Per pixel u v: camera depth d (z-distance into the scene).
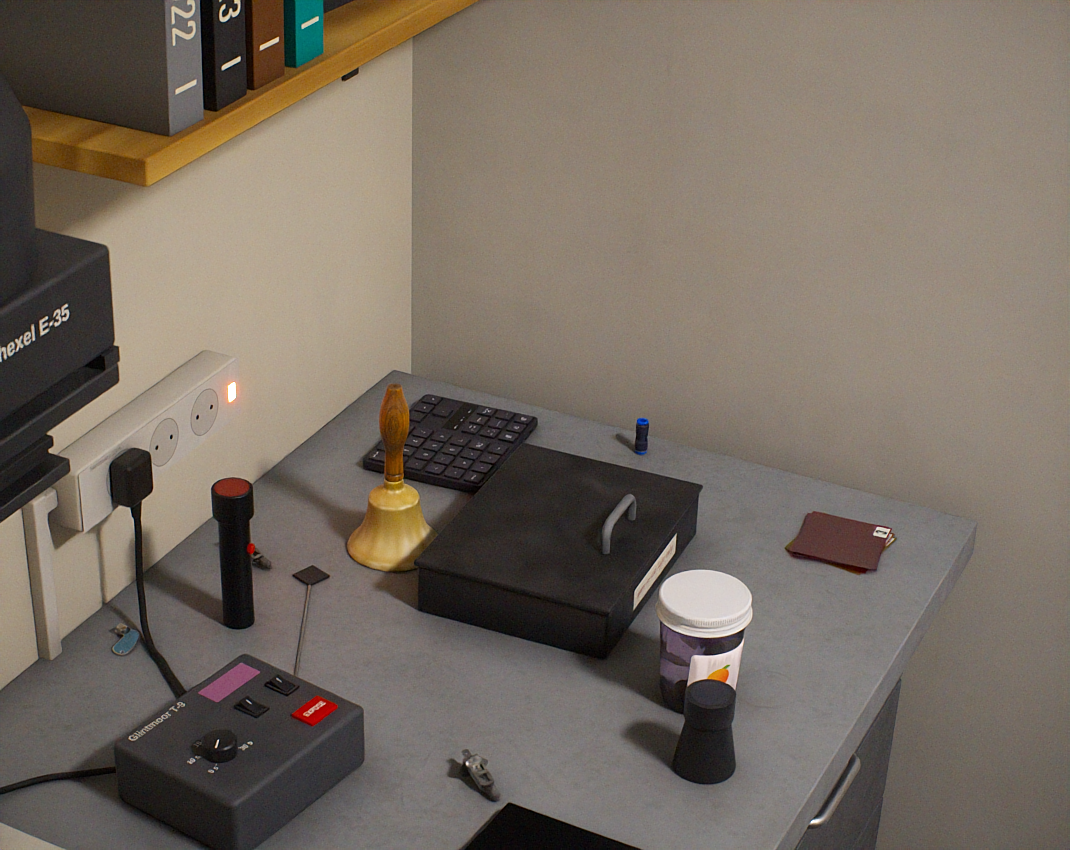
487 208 2.085
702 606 1.630
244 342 1.896
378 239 2.079
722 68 1.904
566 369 2.126
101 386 1.014
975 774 2.114
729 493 1.973
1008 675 2.046
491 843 1.511
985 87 1.796
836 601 1.818
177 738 1.537
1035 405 1.907
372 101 1.998
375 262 2.085
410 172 2.104
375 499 1.841
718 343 2.033
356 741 1.584
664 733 1.650
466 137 2.060
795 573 1.855
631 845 1.531
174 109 1.365
